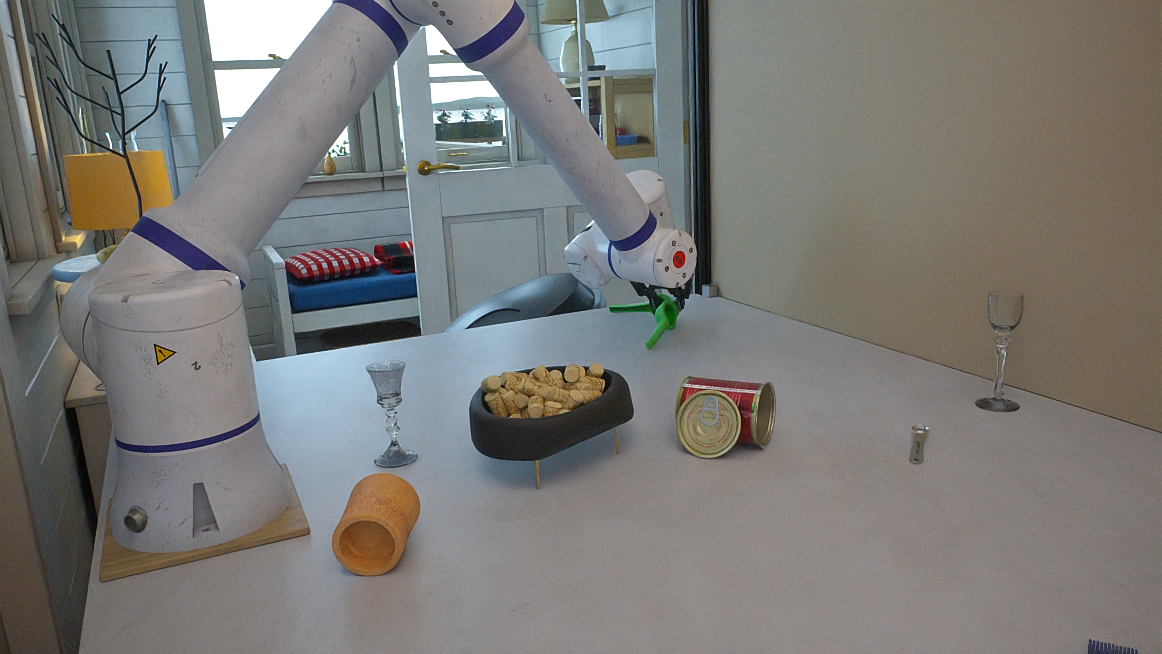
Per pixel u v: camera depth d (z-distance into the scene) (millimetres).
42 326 1915
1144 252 1161
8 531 1425
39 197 2147
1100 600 805
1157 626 762
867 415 1292
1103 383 1242
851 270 1678
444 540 979
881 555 902
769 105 1827
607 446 1224
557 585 876
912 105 1482
